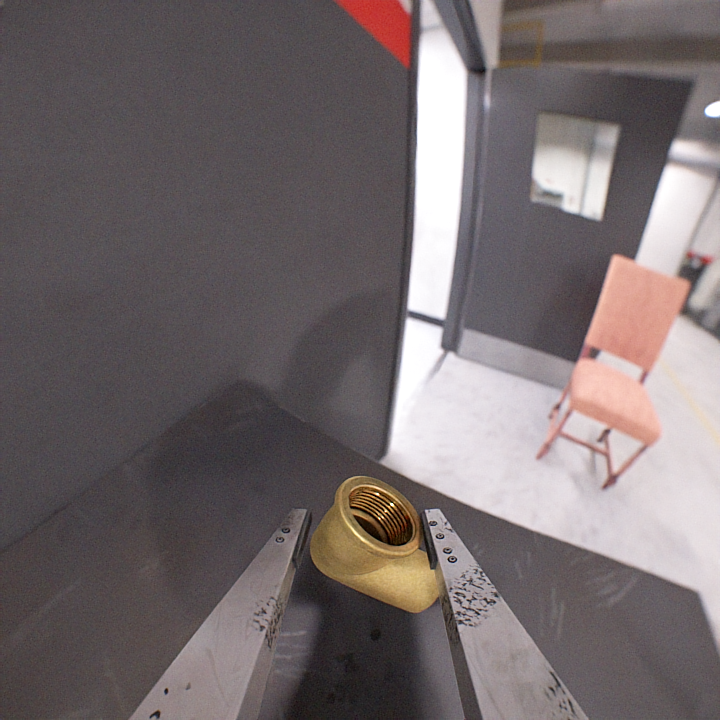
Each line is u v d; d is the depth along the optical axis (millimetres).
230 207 277
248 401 332
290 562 79
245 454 263
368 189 495
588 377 962
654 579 110
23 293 116
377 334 762
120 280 195
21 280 112
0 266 96
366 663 105
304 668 101
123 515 173
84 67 86
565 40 2561
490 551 173
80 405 183
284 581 69
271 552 82
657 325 808
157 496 201
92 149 121
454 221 1869
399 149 527
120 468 217
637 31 1800
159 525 176
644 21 1602
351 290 578
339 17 225
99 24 77
